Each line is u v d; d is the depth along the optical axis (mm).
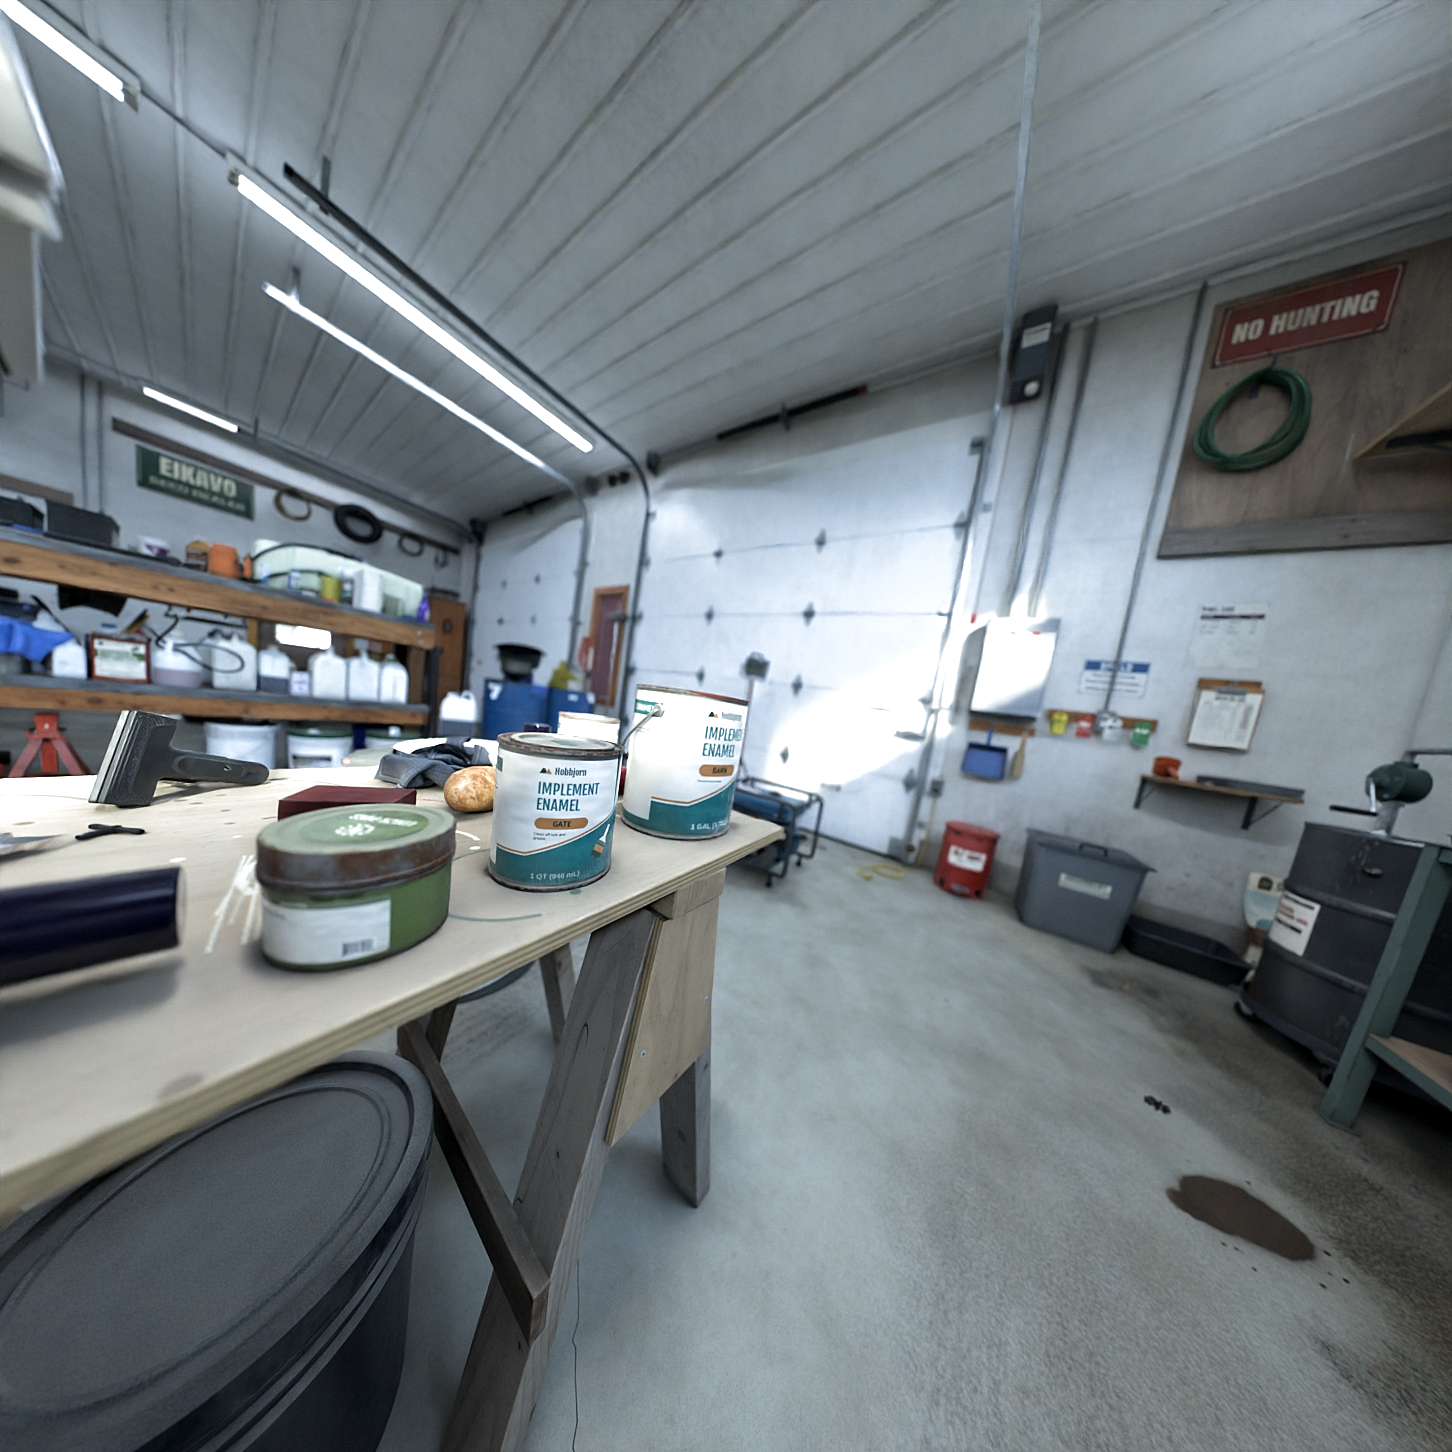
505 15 1380
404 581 2779
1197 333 1851
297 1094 421
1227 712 1792
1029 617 2281
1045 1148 817
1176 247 1733
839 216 1844
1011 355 2233
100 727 2796
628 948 398
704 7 1308
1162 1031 1255
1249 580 1777
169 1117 126
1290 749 1712
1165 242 1724
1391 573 1545
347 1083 442
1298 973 1184
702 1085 555
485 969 218
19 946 128
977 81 1366
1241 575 1791
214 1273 287
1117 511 2044
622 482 4342
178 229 2299
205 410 4145
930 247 1907
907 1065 992
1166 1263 639
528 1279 358
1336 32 1146
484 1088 775
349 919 190
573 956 1221
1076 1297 583
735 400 3104
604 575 4576
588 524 4738
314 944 185
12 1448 210
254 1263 296
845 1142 779
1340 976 1097
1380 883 1055
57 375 3650
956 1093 927
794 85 1456
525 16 1377
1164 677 1952
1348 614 1612
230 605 2011
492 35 1430
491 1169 439
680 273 2214
